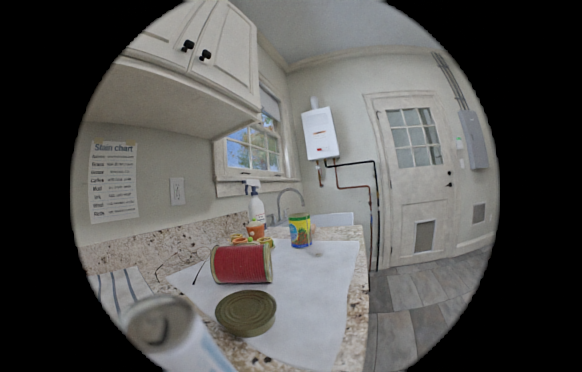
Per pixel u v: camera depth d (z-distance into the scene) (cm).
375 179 145.3
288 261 38.0
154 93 24.7
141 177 38.0
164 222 45.3
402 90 119.3
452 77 72.0
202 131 57.9
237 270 25.2
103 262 18.5
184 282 26.6
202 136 63.1
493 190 59.8
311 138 162.8
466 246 86.8
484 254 54.8
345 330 13.1
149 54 13.0
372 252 154.2
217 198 72.0
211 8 21.9
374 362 38.1
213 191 70.1
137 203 36.0
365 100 144.2
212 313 17.9
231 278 25.2
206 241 60.1
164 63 17.6
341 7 65.3
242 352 10.8
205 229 60.8
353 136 157.7
